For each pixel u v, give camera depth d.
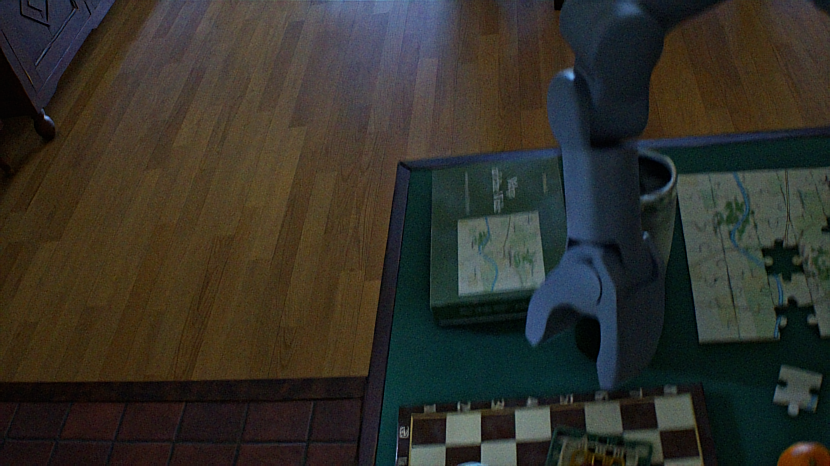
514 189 1.069
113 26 3.363
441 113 2.476
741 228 0.997
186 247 2.273
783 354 0.864
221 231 2.292
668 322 0.927
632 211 0.689
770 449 0.790
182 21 3.253
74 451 1.844
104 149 2.708
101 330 2.108
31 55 2.722
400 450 0.863
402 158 2.362
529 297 0.943
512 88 2.498
